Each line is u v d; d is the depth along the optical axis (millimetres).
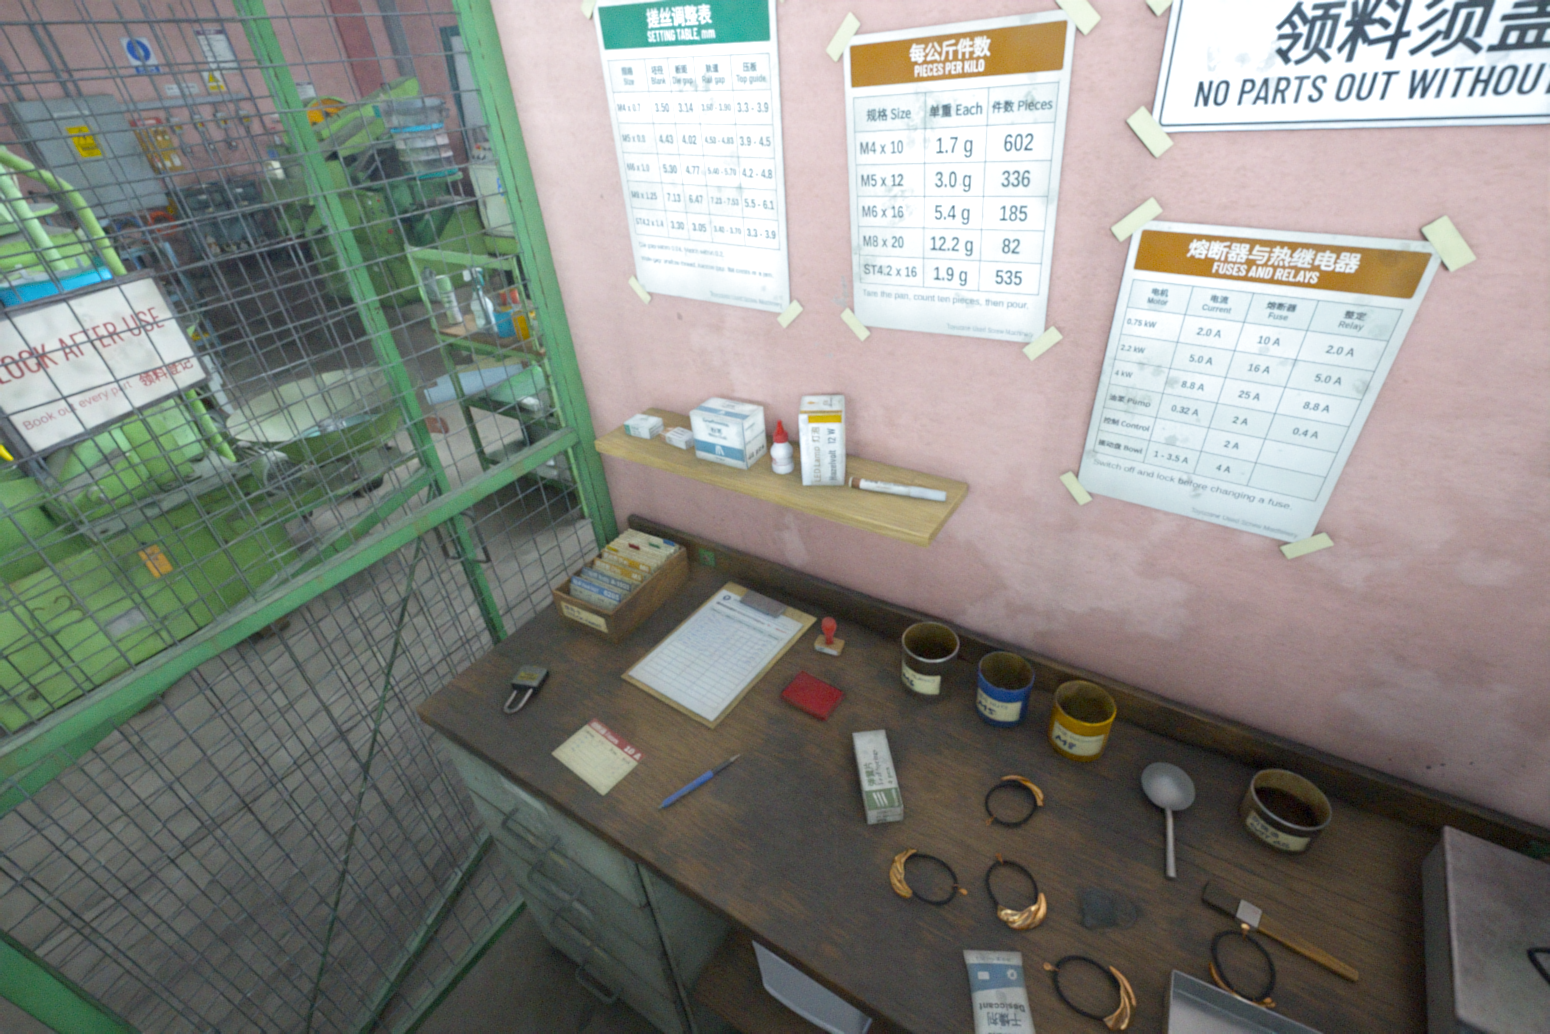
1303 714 938
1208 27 647
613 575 1363
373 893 1828
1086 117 736
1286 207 685
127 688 908
